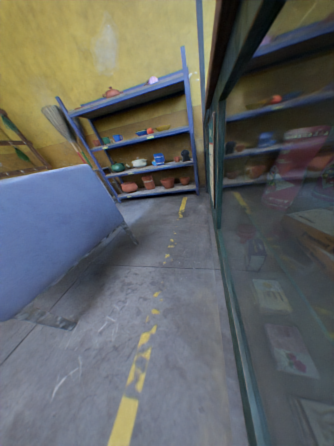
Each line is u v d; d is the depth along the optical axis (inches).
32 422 15.22
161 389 15.66
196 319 21.23
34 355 20.84
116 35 45.50
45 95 60.40
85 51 49.14
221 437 12.52
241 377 11.37
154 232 46.10
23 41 49.71
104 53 48.79
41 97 61.16
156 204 69.71
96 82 54.71
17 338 23.50
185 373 16.42
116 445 13.08
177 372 16.61
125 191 79.25
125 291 27.90
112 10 42.15
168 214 56.65
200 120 58.37
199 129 60.72
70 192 21.70
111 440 13.36
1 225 14.82
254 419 8.66
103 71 52.14
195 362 17.09
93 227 25.81
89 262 38.19
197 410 14.01
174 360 17.59
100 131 67.55
